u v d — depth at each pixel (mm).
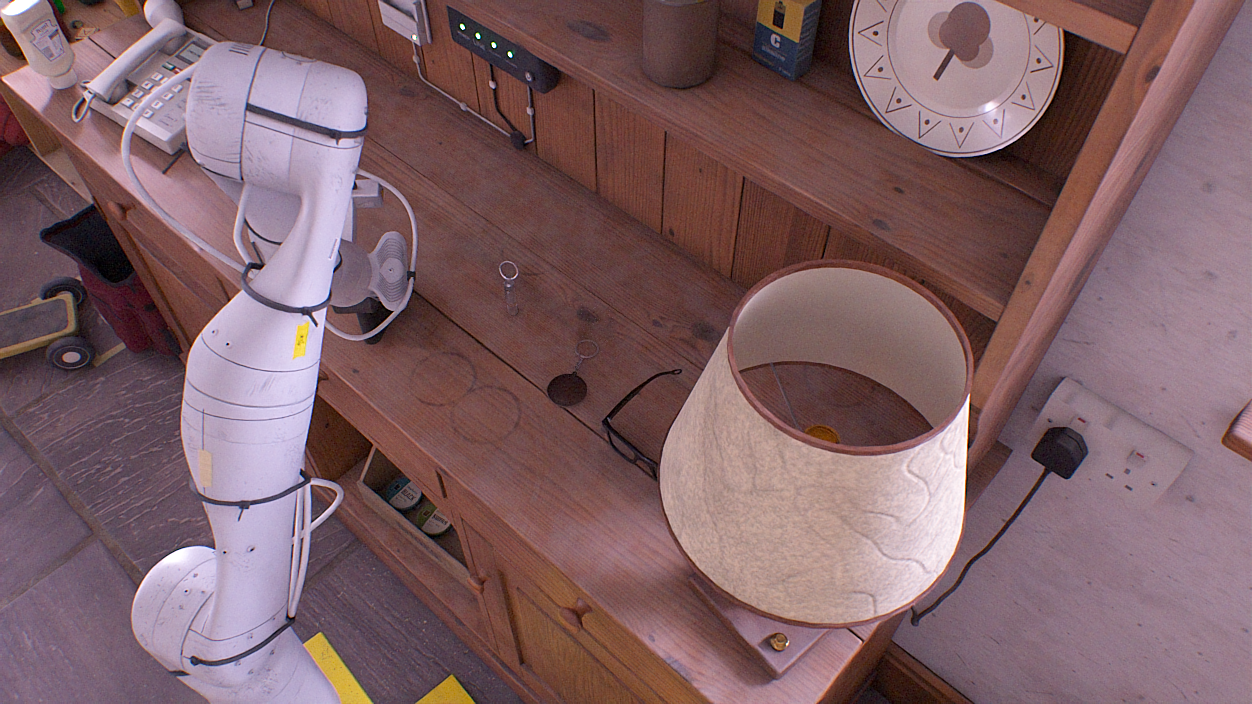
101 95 1517
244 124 612
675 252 1371
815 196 870
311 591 1973
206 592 771
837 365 934
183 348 2206
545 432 1185
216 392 682
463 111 1564
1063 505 1202
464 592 1858
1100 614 1280
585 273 1347
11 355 2261
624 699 1348
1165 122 739
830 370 1243
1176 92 694
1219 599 1116
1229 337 906
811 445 663
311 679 937
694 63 940
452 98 1562
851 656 1014
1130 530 1148
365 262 1085
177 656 766
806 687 993
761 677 999
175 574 780
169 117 1494
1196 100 797
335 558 2021
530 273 1347
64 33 2316
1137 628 1245
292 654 884
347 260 1022
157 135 1479
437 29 1476
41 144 2656
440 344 1269
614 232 1396
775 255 1239
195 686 849
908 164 896
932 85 895
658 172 1305
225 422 689
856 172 889
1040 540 1274
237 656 766
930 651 1652
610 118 1307
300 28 1706
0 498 2106
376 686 1853
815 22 934
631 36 1020
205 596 768
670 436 858
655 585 1062
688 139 938
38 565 2010
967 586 1456
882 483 679
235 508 717
